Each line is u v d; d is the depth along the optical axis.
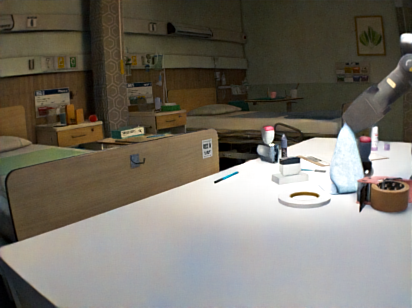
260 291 0.523
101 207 1.192
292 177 1.102
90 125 3.083
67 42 3.352
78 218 1.121
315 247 0.655
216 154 1.666
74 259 0.652
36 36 3.068
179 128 4.136
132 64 3.949
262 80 5.656
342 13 4.621
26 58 2.967
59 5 3.210
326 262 0.592
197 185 1.149
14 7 2.814
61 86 3.344
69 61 3.322
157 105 3.918
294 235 0.720
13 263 0.621
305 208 0.871
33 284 0.547
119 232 0.788
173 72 4.545
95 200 1.171
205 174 1.615
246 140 3.764
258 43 5.571
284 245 0.678
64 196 1.076
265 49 5.516
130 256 0.666
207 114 4.283
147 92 4.225
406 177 1.062
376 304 0.442
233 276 0.576
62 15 3.202
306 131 3.373
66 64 3.315
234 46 5.557
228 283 0.554
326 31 4.837
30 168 0.978
